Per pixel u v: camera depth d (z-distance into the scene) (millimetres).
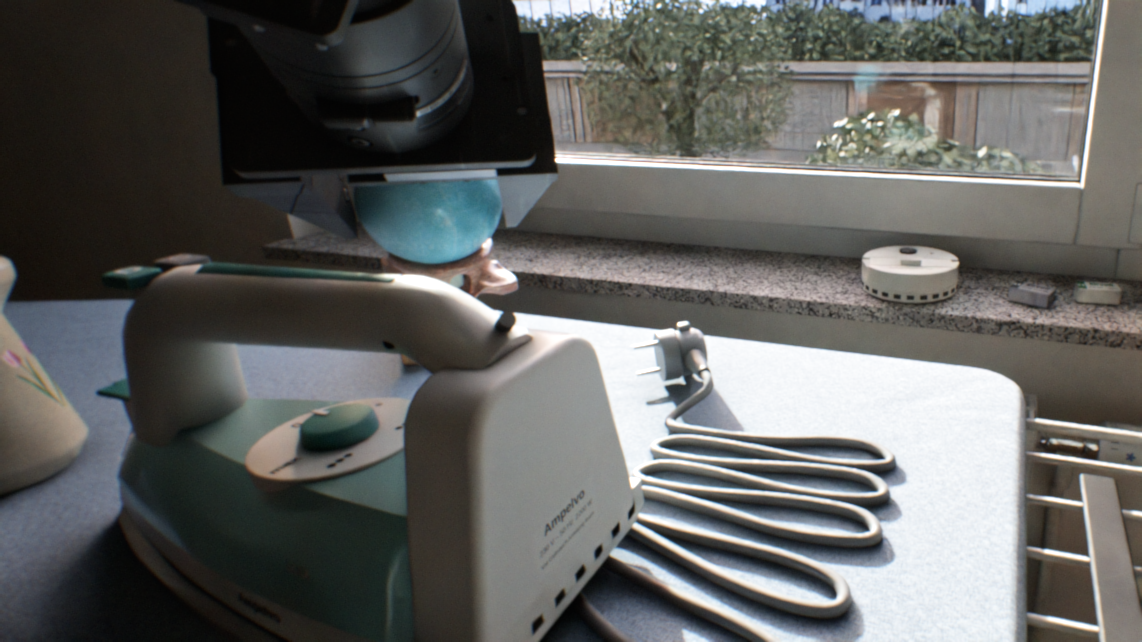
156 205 1088
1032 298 750
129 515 332
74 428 404
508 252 955
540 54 312
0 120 1128
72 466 405
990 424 445
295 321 261
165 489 296
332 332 258
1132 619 301
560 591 278
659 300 880
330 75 205
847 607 297
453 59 236
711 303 813
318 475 271
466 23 282
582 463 285
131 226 1122
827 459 398
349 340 259
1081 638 866
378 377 512
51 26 1025
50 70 1056
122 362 538
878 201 871
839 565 326
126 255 1149
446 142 270
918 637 286
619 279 844
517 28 289
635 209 974
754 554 328
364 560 247
